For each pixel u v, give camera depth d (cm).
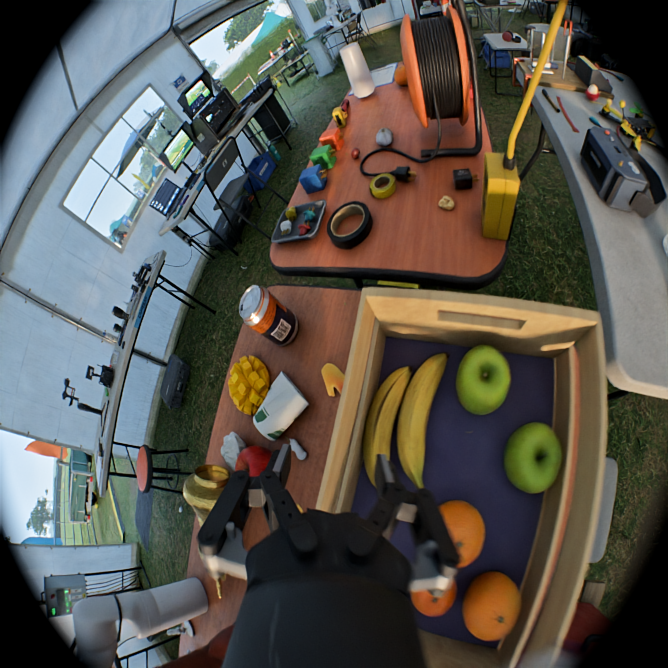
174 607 27.0
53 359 101.8
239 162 259.5
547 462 15.8
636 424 39.6
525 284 87.6
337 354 40.5
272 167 243.2
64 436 108.5
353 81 64.6
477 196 36.5
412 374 32.4
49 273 92.1
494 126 122.0
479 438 25.2
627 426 42.5
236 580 34.0
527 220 93.9
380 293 25.9
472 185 37.7
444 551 8.2
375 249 43.8
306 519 10.5
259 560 7.6
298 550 7.9
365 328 27.6
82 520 224.1
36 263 79.6
